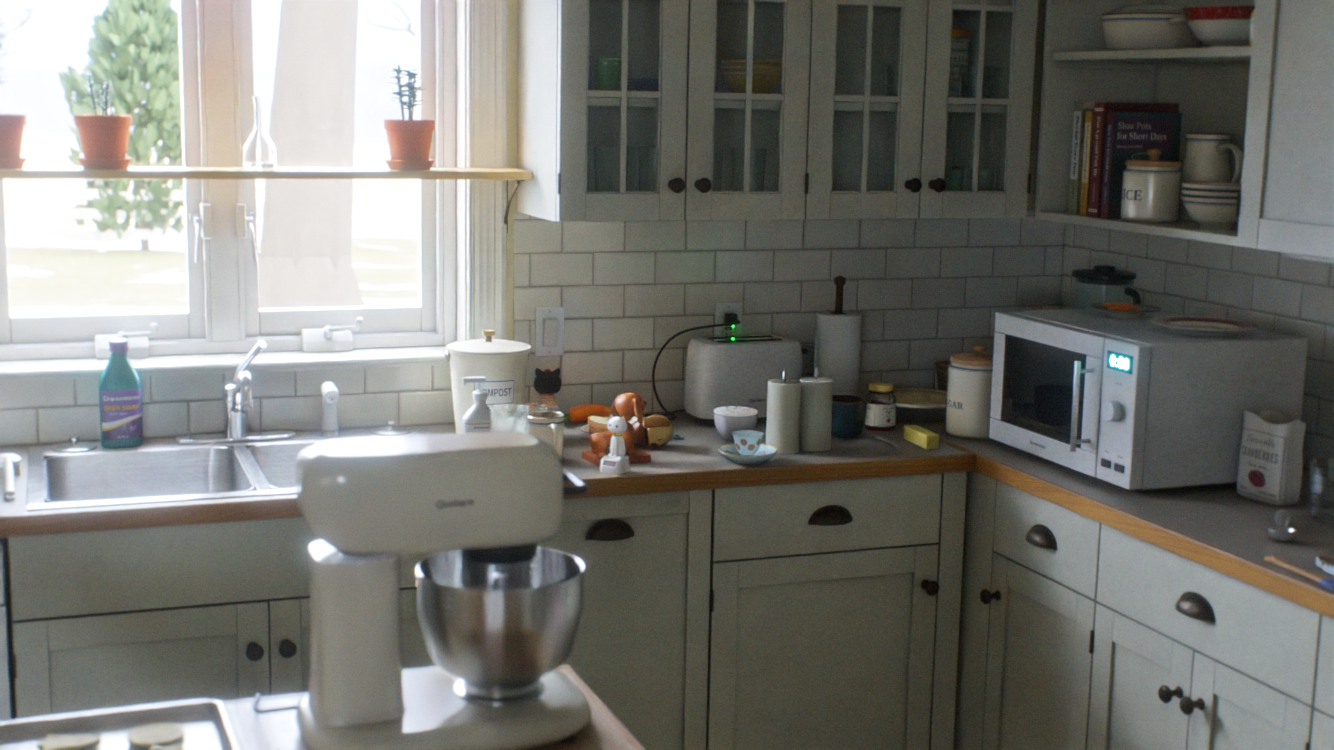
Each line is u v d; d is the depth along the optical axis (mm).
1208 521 3064
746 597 3514
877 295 4170
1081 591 3288
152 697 3112
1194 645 2966
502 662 1928
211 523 3061
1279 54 3100
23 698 3023
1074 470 3470
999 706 3596
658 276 3957
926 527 3632
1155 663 3088
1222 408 3284
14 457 3227
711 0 3548
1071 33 3849
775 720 3588
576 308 3899
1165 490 3305
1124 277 3836
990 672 3624
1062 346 3431
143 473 3478
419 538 1897
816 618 3582
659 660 3467
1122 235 4099
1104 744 3236
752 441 3467
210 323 3696
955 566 3674
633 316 3953
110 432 3469
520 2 3713
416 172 3556
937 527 3641
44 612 3011
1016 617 3531
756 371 3869
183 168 3459
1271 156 3132
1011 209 3887
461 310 3841
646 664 3458
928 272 4210
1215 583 2906
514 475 1924
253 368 3617
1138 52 3537
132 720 1987
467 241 3782
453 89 3798
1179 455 3266
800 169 3684
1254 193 3168
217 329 3701
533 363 3884
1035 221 4294
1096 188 3710
